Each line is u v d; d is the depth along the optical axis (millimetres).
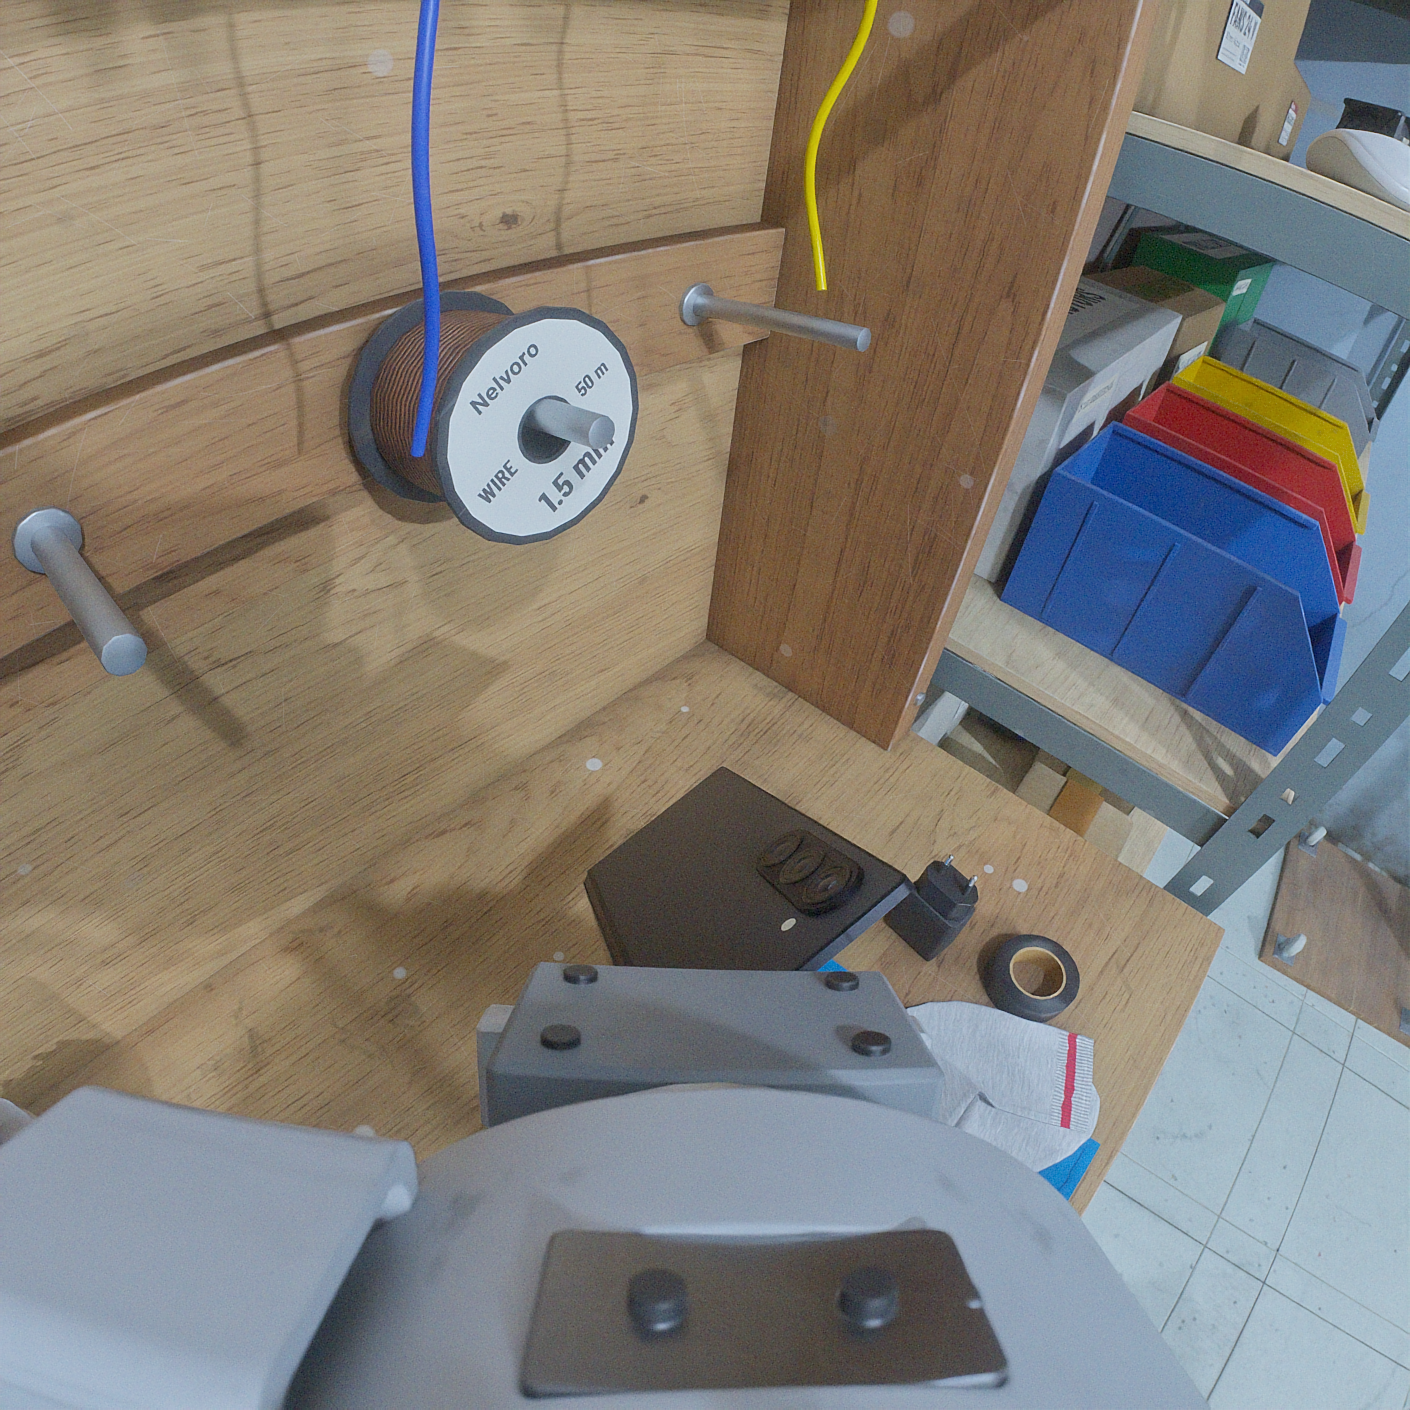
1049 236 335
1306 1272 979
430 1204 64
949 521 468
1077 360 570
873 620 551
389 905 482
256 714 364
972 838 563
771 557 582
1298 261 306
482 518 281
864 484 493
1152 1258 1018
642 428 467
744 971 148
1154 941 511
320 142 231
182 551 270
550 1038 113
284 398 269
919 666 546
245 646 339
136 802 330
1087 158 301
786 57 356
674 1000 133
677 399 475
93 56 157
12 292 184
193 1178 53
